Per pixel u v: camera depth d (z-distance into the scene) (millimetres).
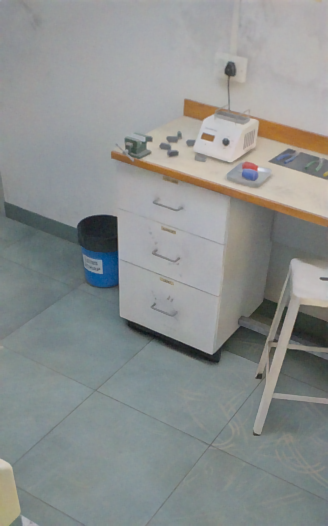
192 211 2359
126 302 2820
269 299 3072
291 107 2492
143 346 2880
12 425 2443
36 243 3508
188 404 2609
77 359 2774
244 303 2840
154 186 2385
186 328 2718
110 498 2213
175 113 2769
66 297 3130
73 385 2644
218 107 2637
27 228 3628
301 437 2513
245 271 2691
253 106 2569
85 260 3147
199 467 2353
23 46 2984
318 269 2266
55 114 3112
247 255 2637
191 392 2666
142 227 2528
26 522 1091
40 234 3587
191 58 2590
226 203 2264
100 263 3113
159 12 2551
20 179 3489
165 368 2773
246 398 2664
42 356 2772
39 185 3440
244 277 2708
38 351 2796
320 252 2728
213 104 2654
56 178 3347
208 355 2840
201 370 2781
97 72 2856
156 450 2401
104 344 2869
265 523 2182
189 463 2364
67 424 2470
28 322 2952
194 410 2584
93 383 2663
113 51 2755
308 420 2590
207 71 2586
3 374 2663
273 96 2504
